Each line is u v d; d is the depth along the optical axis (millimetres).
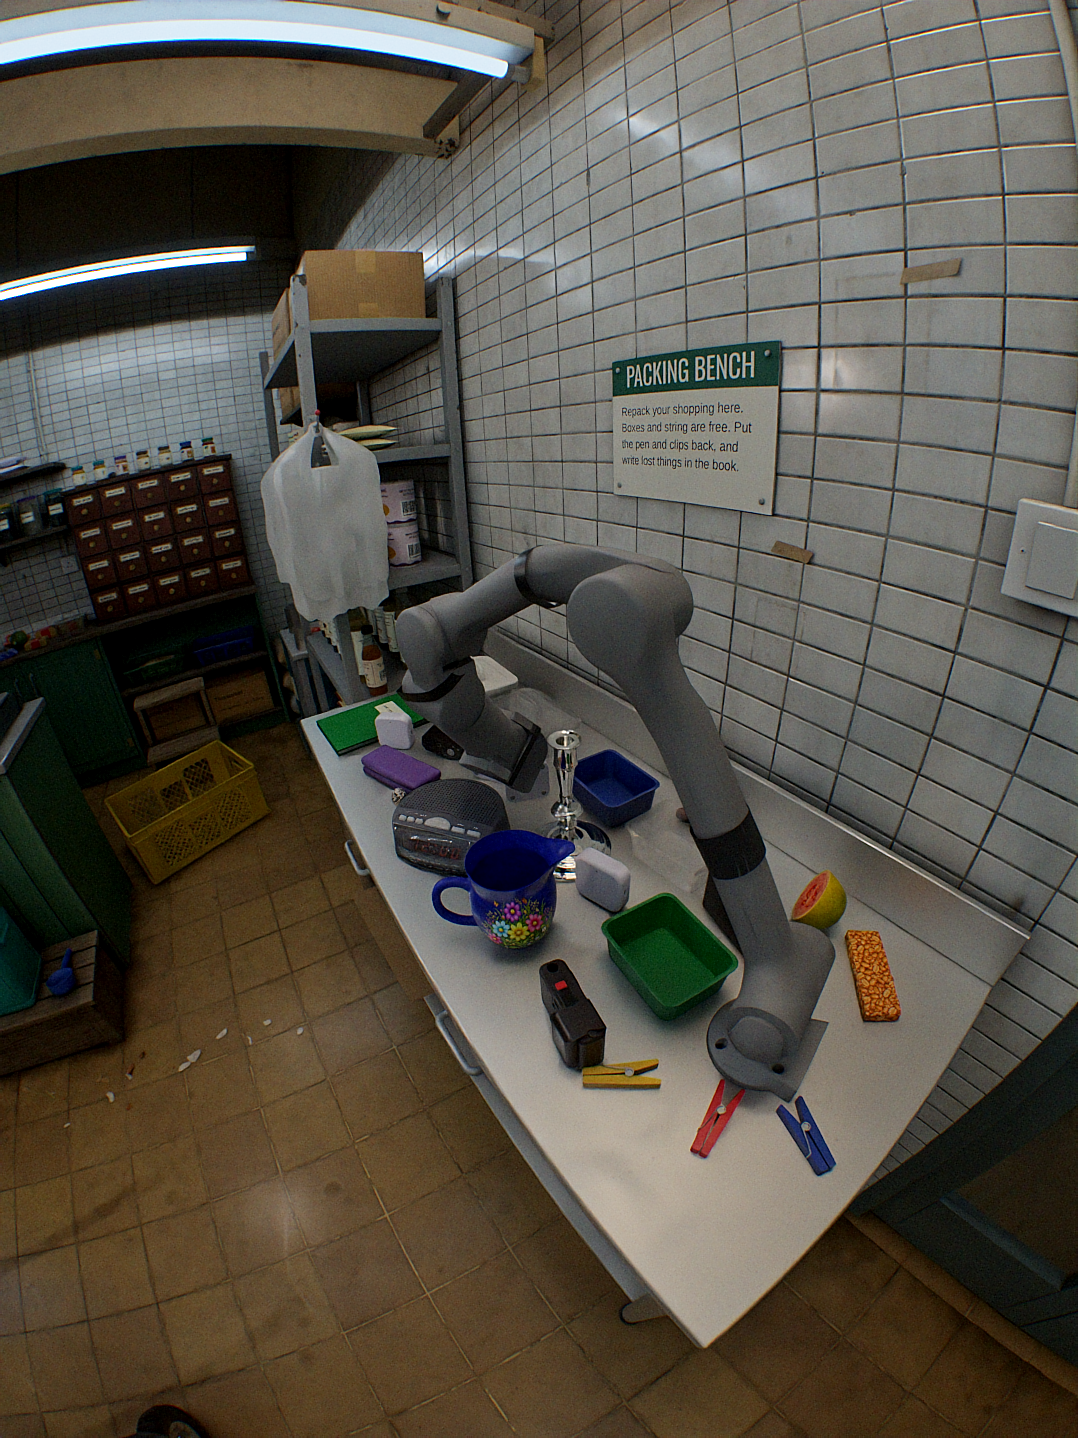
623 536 842
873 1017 453
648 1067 440
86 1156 810
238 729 2760
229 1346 522
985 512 395
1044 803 410
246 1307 608
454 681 514
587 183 620
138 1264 621
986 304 318
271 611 2940
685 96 433
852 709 588
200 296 2020
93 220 1506
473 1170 957
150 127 495
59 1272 528
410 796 764
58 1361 343
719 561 696
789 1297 647
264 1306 620
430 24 400
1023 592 358
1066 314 266
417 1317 653
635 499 792
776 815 697
